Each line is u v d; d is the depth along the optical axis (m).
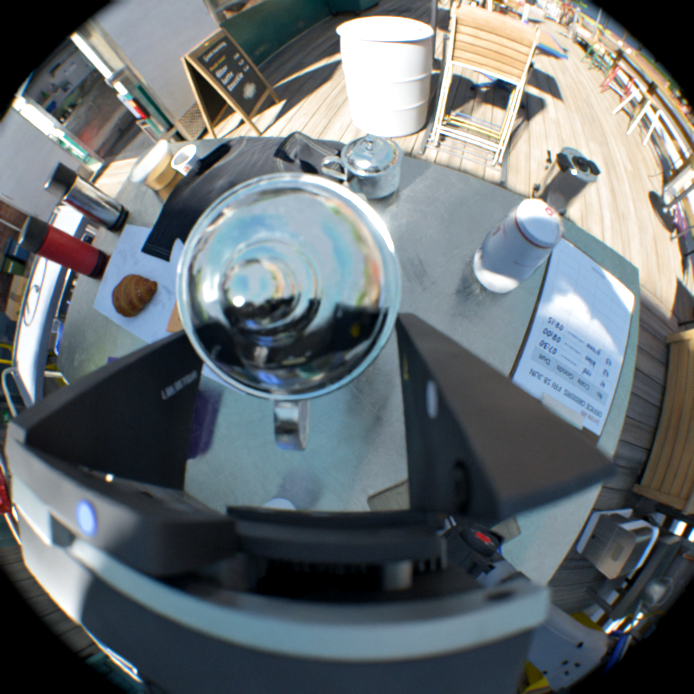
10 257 1.648
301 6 1.389
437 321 0.388
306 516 0.061
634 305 0.346
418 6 1.840
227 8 0.775
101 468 0.051
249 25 1.189
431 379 0.055
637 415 1.022
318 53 1.668
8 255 1.634
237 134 1.557
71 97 0.949
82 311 0.482
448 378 0.052
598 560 0.706
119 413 0.064
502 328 0.376
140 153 1.726
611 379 0.336
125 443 0.064
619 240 1.163
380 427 0.378
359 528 0.056
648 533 0.519
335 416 0.386
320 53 1.665
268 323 0.071
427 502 0.056
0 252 1.419
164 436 0.085
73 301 0.495
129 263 0.472
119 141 1.887
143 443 0.072
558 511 0.322
